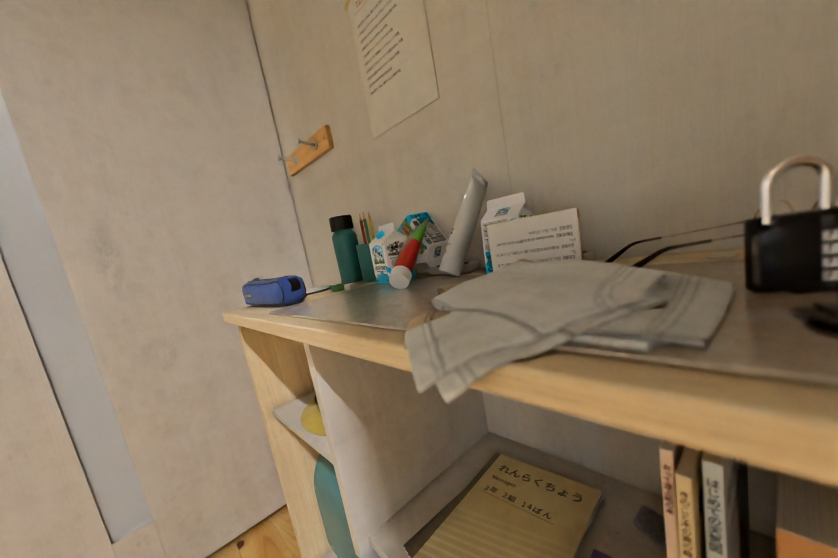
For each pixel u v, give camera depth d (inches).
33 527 29.57
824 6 11.41
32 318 29.94
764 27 12.46
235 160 40.55
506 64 19.84
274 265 43.60
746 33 12.81
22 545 29.14
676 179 15.38
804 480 9.56
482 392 27.49
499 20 19.52
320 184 39.24
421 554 17.70
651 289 8.32
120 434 33.87
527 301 8.68
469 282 11.19
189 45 37.45
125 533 34.10
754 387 4.64
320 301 22.05
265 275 42.84
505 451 25.17
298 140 35.13
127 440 33.81
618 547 16.60
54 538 30.41
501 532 18.10
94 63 32.29
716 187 14.46
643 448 19.09
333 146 35.17
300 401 30.50
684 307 7.37
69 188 31.13
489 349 7.48
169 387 36.13
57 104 30.64
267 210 43.03
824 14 11.44
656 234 16.44
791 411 4.05
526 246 15.17
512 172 21.21
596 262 9.71
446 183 25.35
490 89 20.95
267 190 43.04
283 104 41.15
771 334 5.82
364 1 26.89
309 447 32.12
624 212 17.22
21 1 29.21
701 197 14.90
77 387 31.83
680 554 9.19
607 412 5.62
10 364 28.72
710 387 4.83
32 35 29.63
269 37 39.69
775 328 6.01
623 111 16.22
